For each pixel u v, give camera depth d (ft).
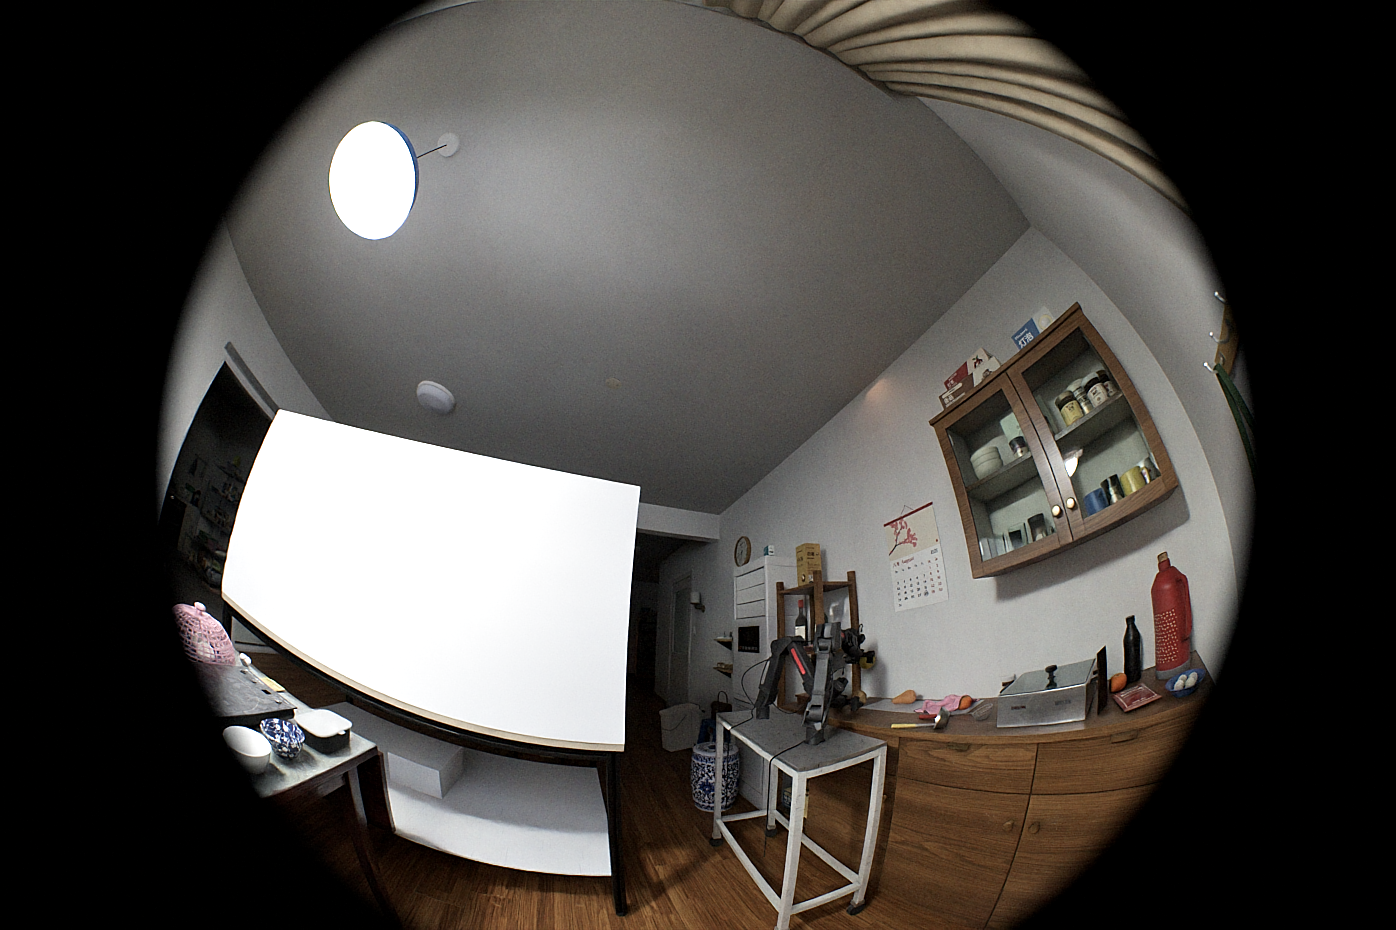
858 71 1.205
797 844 1.648
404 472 2.765
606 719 2.608
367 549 2.243
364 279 3.036
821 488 7.112
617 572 3.352
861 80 1.474
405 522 2.581
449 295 3.960
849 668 5.008
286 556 1.561
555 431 7.778
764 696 4.016
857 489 6.004
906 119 1.757
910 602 4.232
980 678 2.702
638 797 4.742
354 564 2.096
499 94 1.444
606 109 1.986
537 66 1.267
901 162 2.300
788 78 1.643
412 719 1.772
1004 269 2.967
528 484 3.367
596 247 3.717
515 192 2.741
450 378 5.773
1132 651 0.841
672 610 16.377
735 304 4.668
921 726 2.330
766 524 9.152
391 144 0.869
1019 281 2.755
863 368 5.686
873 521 5.441
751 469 9.378
